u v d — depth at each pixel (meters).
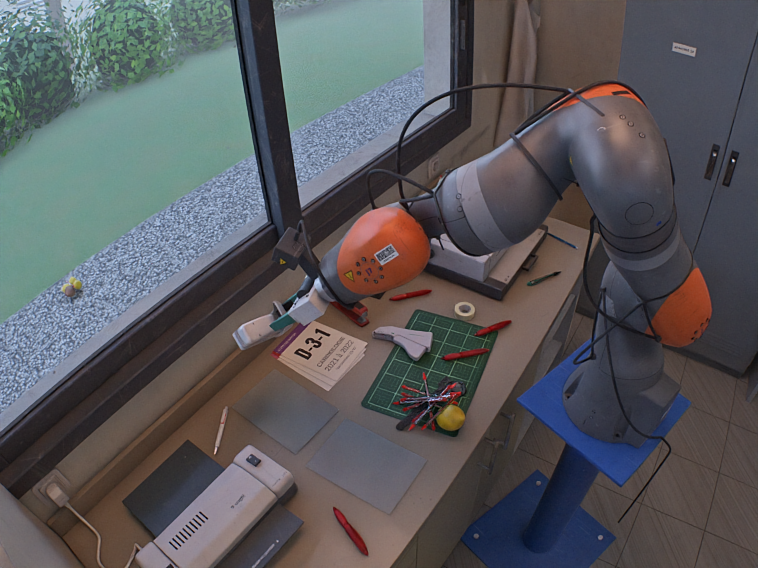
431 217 0.855
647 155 0.553
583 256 1.600
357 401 1.229
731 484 1.762
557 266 1.569
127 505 0.979
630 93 0.612
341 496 1.037
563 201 2.804
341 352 1.347
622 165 0.562
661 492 1.800
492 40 1.924
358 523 0.986
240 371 1.315
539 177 0.673
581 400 1.105
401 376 1.276
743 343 2.047
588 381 1.085
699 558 1.553
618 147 0.567
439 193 0.739
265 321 1.044
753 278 1.866
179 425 1.181
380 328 1.383
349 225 1.555
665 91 1.719
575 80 2.359
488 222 0.692
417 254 0.782
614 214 0.594
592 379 1.070
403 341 1.339
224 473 1.006
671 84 1.687
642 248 0.688
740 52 1.446
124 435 1.070
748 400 2.055
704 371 2.245
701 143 1.736
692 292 0.790
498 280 1.466
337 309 1.479
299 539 0.962
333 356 1.338
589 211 2.734
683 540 1.622
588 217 2.759
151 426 1.117
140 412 1.095
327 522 0.991
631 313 0.825
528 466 1.982
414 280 1.557
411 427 1.153
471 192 0.695
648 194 0.560
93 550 0.921
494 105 2.154
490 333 1.368
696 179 1.830
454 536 1.548
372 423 1.177
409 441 1.134
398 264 0.784
